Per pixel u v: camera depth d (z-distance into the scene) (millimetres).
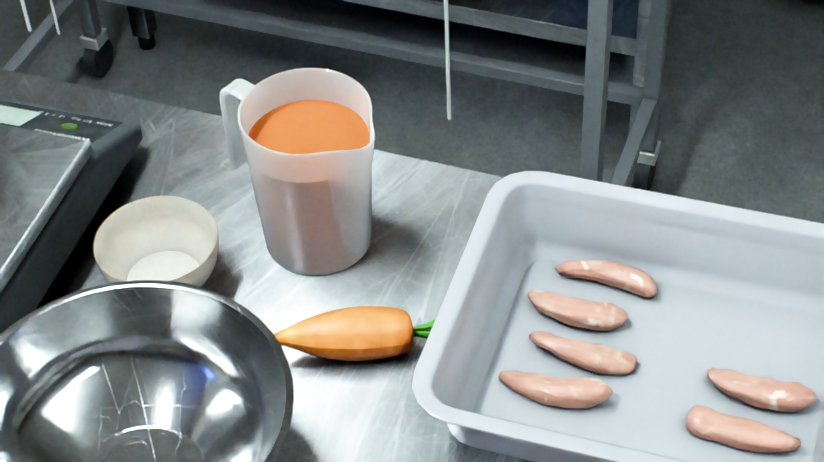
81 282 1294
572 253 1285
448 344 1151
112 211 1352
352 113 1263
